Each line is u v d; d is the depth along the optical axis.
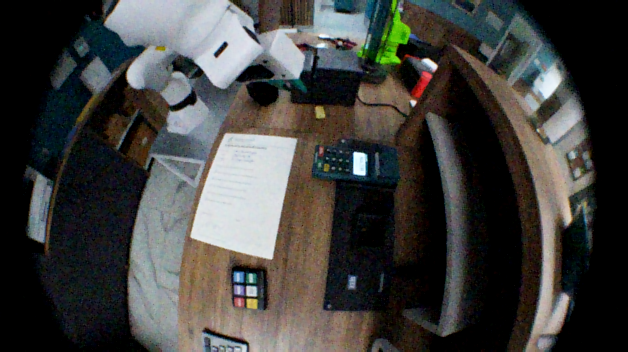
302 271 0.335
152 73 0.292
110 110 0.768
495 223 0.201
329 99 0.459
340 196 0.374
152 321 0.784
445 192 0.249
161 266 0.962
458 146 0.274
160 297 0.875
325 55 0.383
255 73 0.205
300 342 0.281
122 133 0.831
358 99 0.475
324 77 0.386
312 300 0.315
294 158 0.419
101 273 0.573
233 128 0.452
